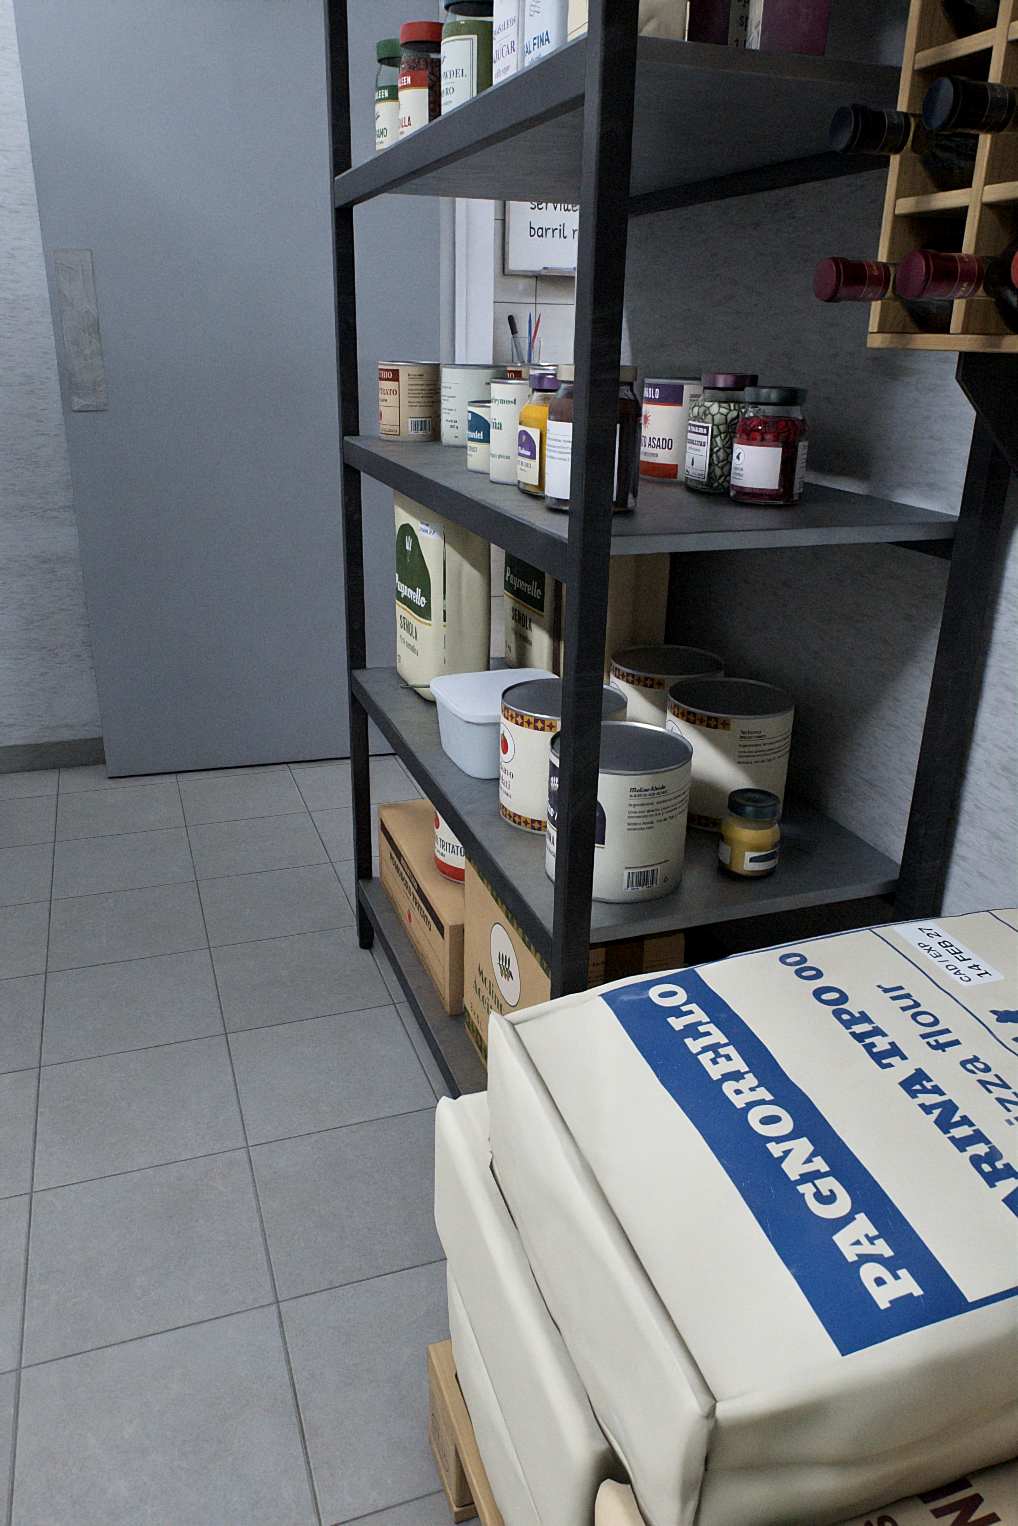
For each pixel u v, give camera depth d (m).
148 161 2.492
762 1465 0.616
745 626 1.588
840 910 1.441
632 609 1.588
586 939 1.091
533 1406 0.794
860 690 1.353
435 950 1.738
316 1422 1.241
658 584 1.590
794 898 1.206
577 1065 0.805
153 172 2.502
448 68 1.330
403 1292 1.411
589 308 0.874
